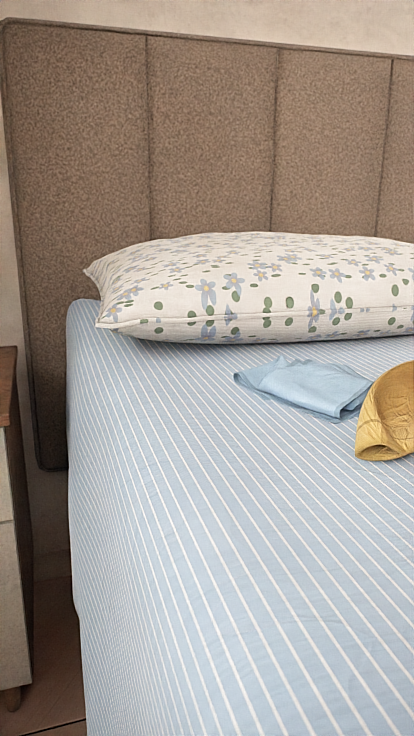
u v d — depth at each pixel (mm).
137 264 680
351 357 637
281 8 1064
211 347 675
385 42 1146
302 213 1127
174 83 983
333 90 1080
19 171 957
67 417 1000
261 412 469
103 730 456
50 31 912
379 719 186
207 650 222
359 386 476
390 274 648
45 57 918
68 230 1004
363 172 1150
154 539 303
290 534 291
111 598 433
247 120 1040
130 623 337
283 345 687
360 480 357
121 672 385
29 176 961
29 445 1167
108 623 445
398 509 324
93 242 1025
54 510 1228
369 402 376
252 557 268
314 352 657
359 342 704
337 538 292
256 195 1088
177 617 249
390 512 321
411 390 428
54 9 953
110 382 538
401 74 1111
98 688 473
